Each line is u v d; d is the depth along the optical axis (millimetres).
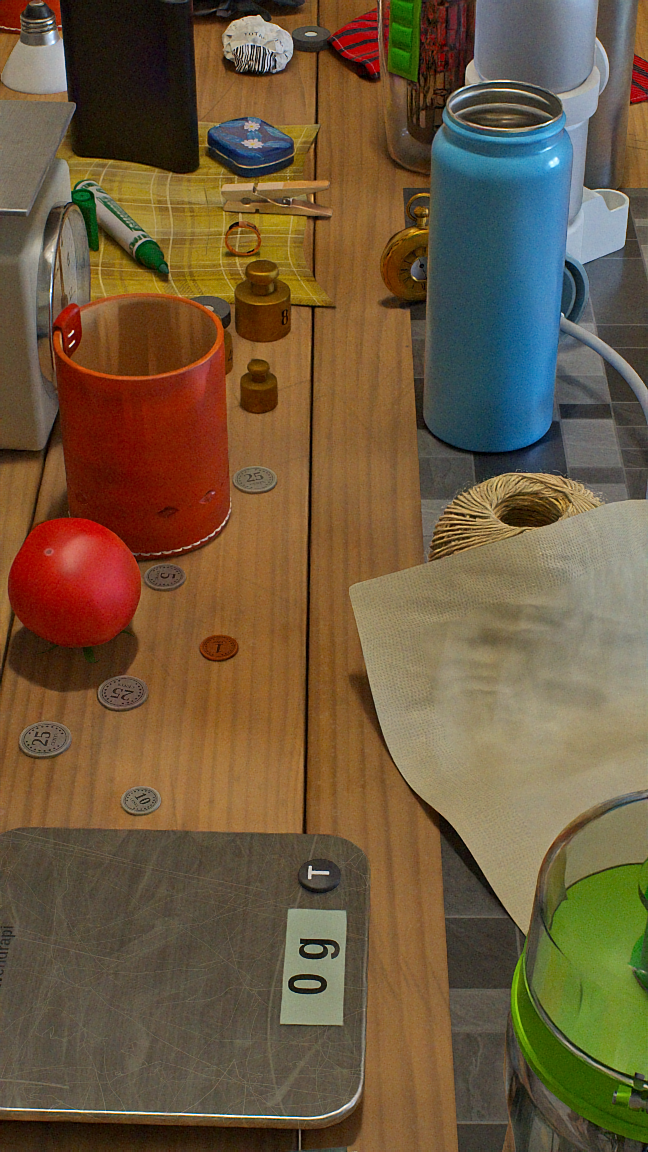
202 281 1277
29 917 829
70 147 1429
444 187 1041
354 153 1425
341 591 1029
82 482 1035
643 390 1107
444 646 944
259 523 1076
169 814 902
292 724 949
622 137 1350
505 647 942
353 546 1059
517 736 937
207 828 895
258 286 1211
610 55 1304
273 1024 784
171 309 1050
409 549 1057
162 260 1275
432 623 944
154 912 831
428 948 839
